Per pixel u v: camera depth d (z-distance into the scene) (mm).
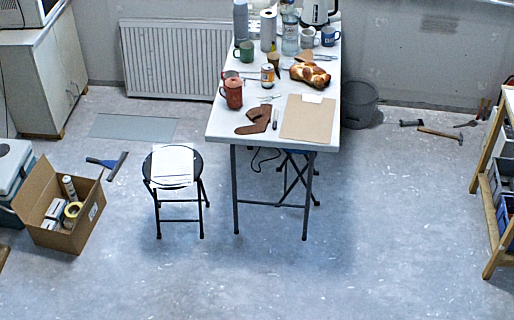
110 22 3493
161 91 3708
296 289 2716
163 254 2878
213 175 3270
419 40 3275
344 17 3245
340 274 2770
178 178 2643
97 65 3778
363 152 3382
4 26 3012
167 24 3382
